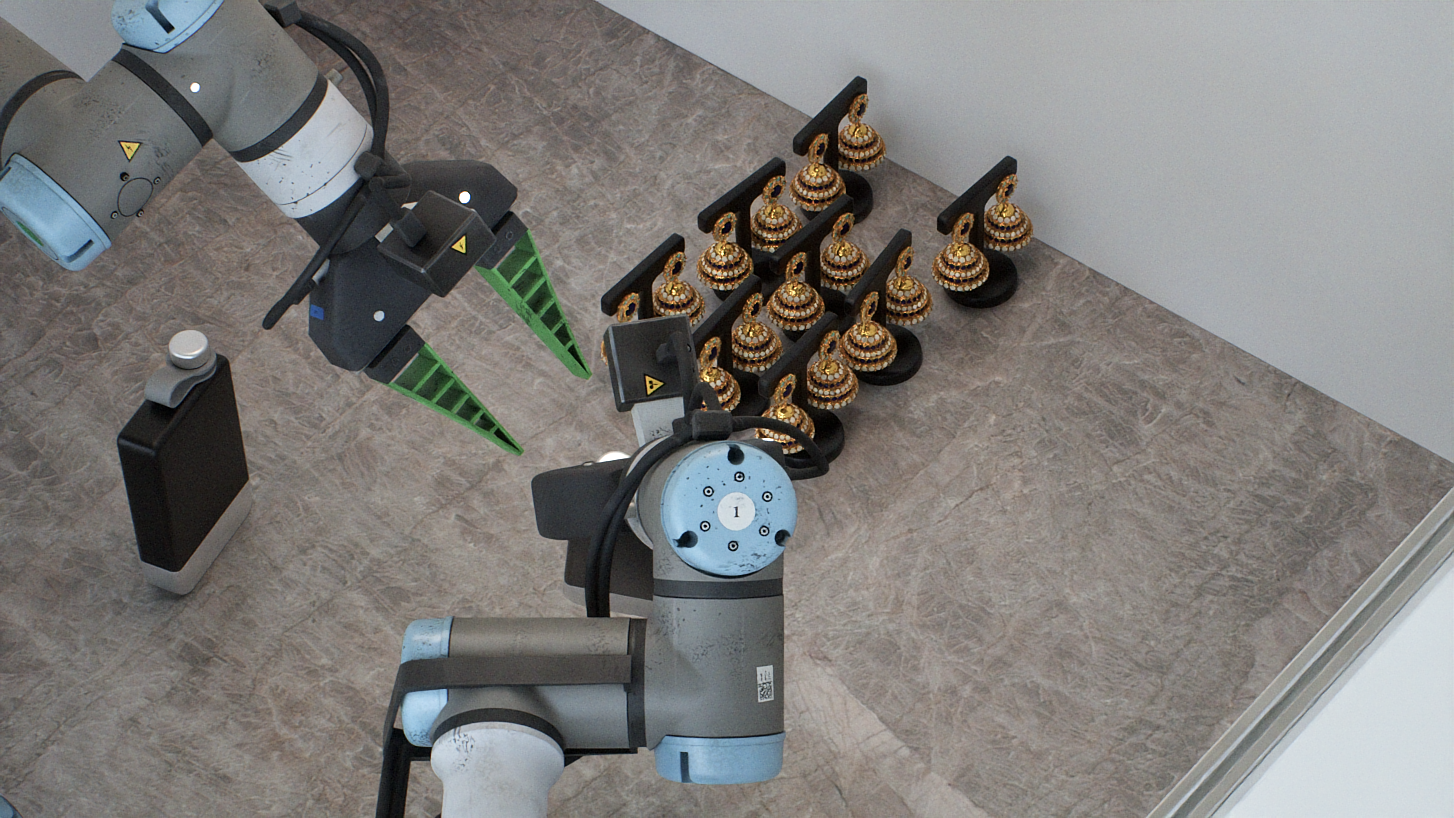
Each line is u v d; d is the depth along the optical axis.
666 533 1.943
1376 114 2.471
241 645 2.522
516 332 2.699
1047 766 2.463
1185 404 2.660
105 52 2.802
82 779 2.453
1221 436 2.641
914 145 2.781
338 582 2.556
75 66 2.783
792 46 2.800
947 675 2.509
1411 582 1.718
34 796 2.444
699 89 2.855
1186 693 2.501
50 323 2.702
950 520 2.593
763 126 2.831
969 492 2.608
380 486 2.609
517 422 2.646
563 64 2.871
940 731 2.481
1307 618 2.541
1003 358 2.686
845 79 2.785
